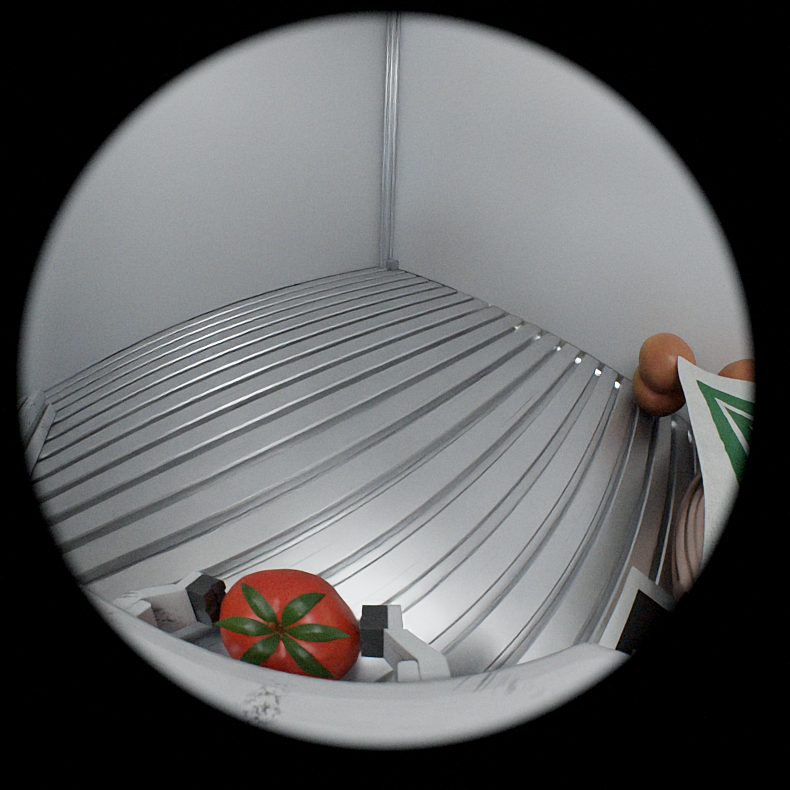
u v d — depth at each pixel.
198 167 0.238
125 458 0.155
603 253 0.232
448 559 0.134
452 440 0.207
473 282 0.411
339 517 0.155
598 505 0.138
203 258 0.322
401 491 0.159
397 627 0.065
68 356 0.216
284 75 0.213
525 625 0.087
